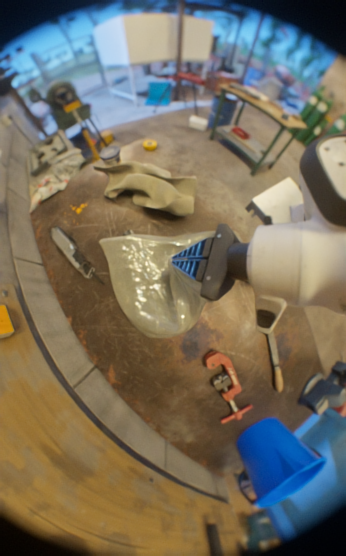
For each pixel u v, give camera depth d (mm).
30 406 125
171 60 760
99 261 400
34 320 267
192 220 409
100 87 1851
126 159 438
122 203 417
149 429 344
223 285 174
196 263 226
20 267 294
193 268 223
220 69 1766
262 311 139
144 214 412
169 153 438
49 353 258
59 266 401
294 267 89
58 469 74
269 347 371
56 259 403
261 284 119
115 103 1637
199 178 425
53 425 133
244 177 1385
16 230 324
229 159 1415
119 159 411
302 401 329
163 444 323
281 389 328
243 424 343
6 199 302
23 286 280
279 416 339
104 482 99
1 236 250
